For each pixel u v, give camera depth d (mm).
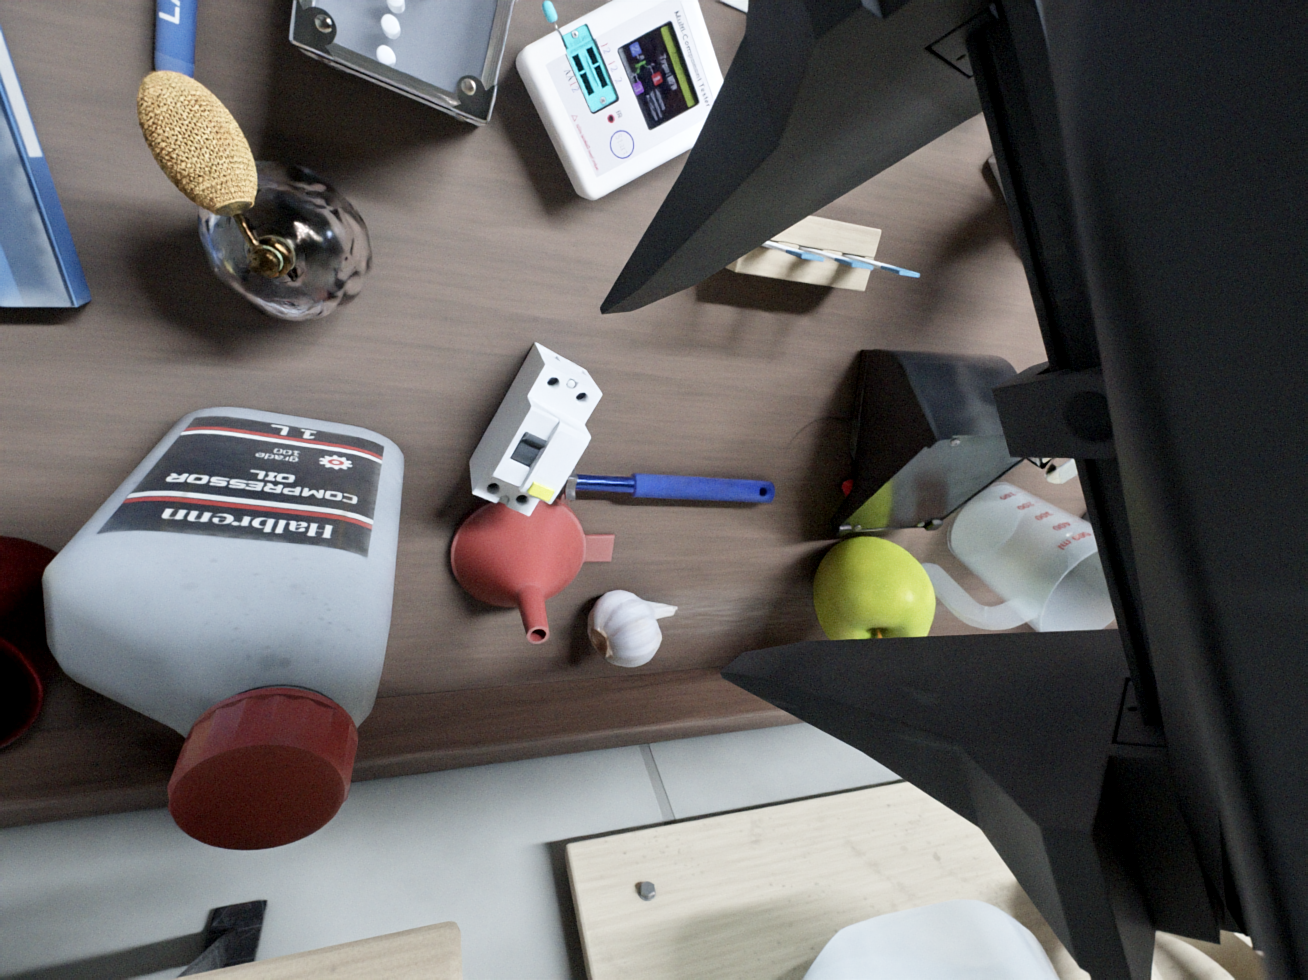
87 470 344
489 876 386
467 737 449
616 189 362
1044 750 99
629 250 380
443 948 165
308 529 269
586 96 314
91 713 407
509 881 386
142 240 307
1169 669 64
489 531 413
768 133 97
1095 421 76
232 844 197
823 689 129
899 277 444
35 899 335
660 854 396
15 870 345
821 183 118
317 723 201
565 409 362
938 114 112
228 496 272
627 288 132
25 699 335
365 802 415
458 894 374
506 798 435
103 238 302
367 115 312
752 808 462
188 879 356
